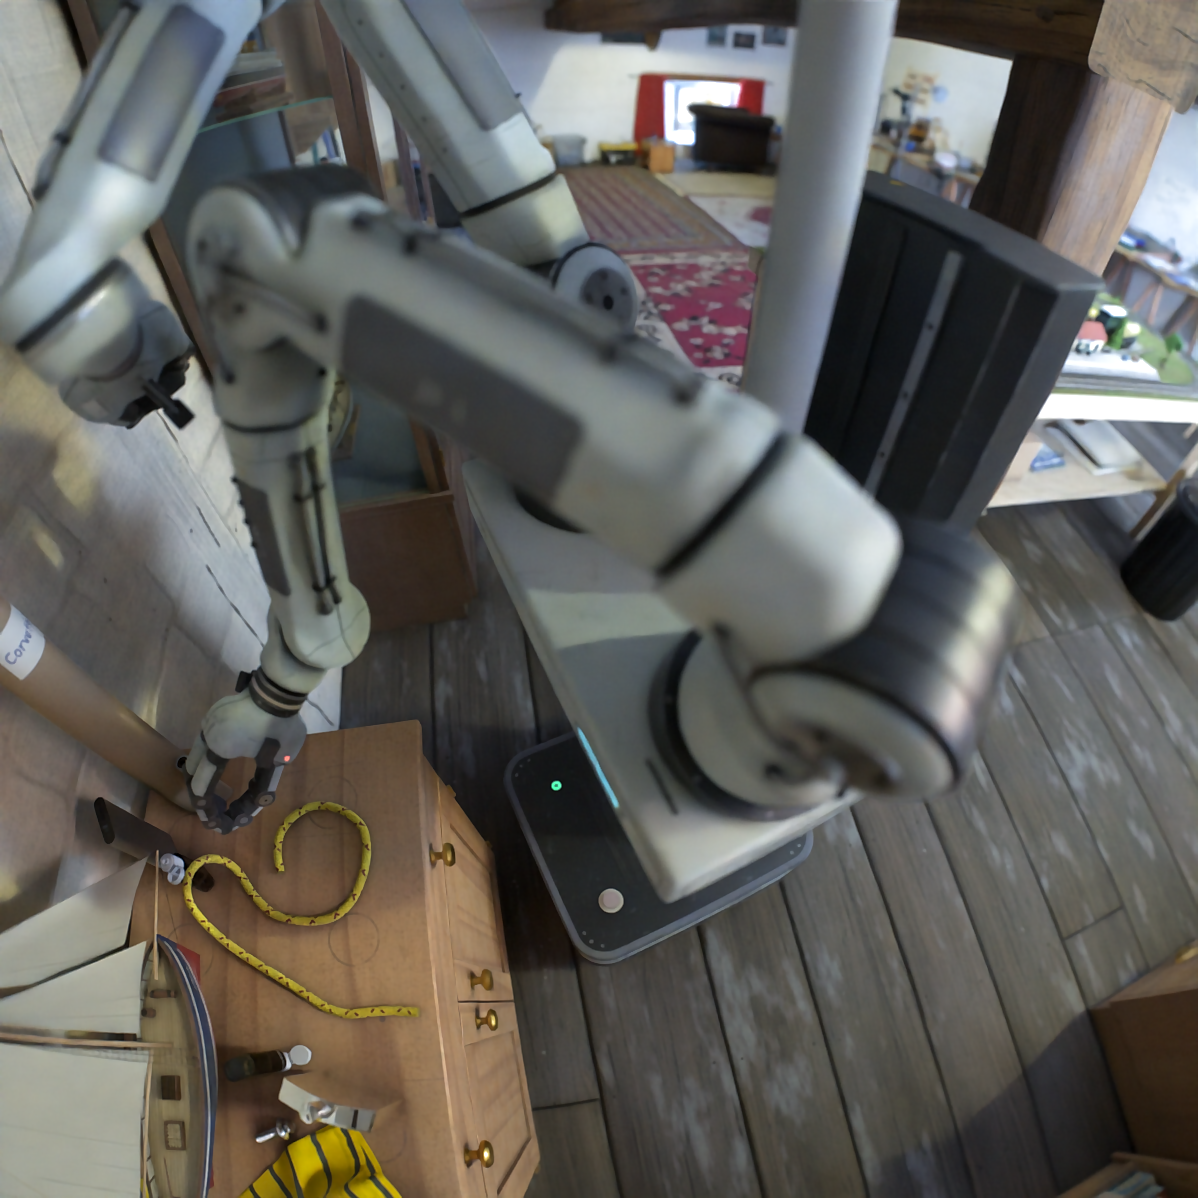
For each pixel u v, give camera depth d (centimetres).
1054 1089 94.2
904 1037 107.4
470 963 81.0
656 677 46.5
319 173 24.8
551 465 24.6
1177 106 49.9
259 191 21.9
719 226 418.7
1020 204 71.7
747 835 40.4
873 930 123.5
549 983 118.8
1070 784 142.4
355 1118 40.4
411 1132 46.3
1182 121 223.8
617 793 44.0
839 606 23.3
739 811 40.4
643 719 46.2
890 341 40.0
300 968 56.1
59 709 44.3
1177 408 137.7
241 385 31.0
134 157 21.4
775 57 511.8
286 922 58.6
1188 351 282.2
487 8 432.8
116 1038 49.3
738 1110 100.7
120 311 24.3
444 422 25.5
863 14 19.8
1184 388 140.8
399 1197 39.9
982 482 41.6
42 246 20.1
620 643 50.5
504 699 163.5
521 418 23.7
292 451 36.8
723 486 22.9
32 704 42.1
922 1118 95.5
